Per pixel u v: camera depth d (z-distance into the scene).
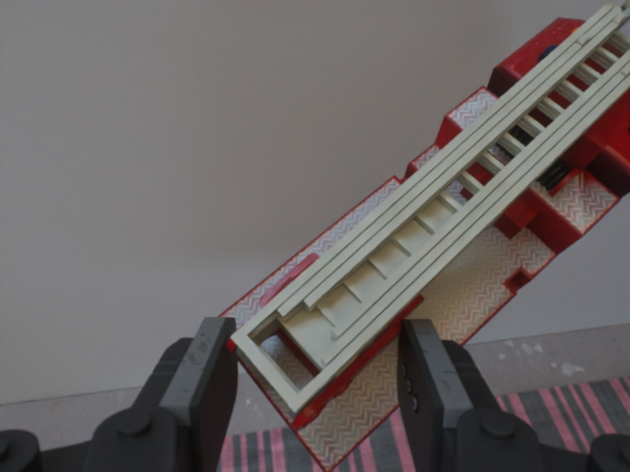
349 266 0.098
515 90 0.113
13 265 0.300
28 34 0.205
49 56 0.213
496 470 0.067
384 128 0.272
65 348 0.372
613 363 0.477
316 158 0.279
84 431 0.405
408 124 0.273
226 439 0.406
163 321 0.368
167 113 0.242
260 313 0.095
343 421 0.119
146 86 0.230
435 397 0.085
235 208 0.297
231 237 0.315
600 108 0.111
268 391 0.122
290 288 0.096
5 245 0.287
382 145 0.280
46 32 0.205
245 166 0.275
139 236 0.300
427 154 0.147
